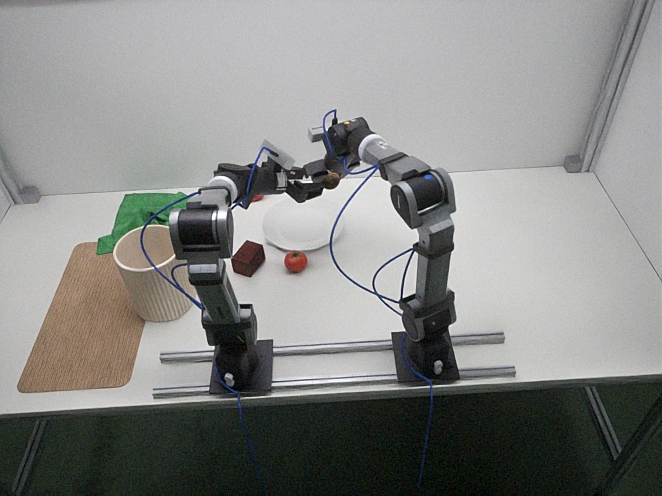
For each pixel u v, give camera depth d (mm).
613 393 1960
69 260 1489
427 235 947
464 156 1669
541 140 1642
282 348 1241
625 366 1201
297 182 1205
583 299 1336
